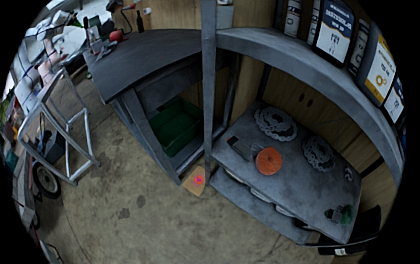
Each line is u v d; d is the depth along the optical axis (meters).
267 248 0.627
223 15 0.532
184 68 0.466
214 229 0.773
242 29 0.233
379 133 0.057
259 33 0.218
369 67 0.065
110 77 0.314
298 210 0.362
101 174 1.005
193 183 0.999
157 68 0.310
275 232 0.703
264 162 0.468
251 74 0.702
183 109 1.187
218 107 1.112
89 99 1.832
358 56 0.140
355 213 0.234
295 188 0.421
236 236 0.727
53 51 0.525
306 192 0.401
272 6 0.339
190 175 1.041
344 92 0.097
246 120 0.647
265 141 0.568
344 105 0.106
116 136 1.291
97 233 0.631
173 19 0.746
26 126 0.250
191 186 0.984
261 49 0.159
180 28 0.780
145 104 0.423
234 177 0.840
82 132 1.339
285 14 0.331
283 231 0.614
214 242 0.708
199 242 0.710
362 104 0.080
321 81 0.120
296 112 0.632
